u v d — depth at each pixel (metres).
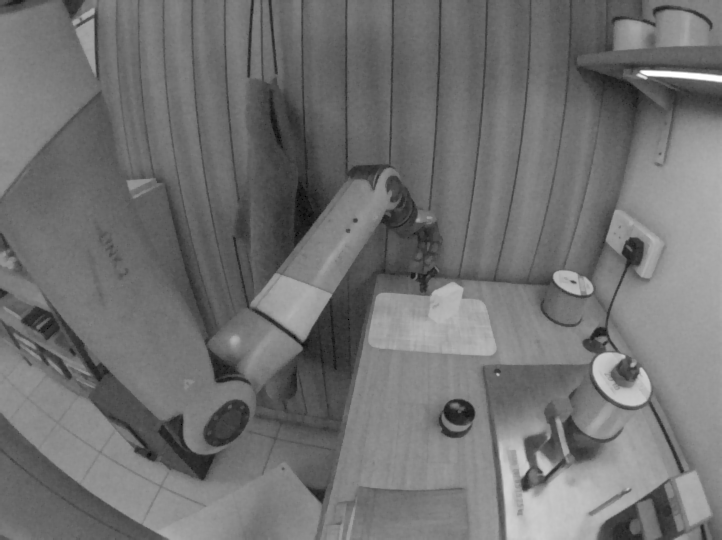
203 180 0.757
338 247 0.390
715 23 0.195
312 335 0.962
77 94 0.104
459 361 0.537
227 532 0.605
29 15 0.060
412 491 0.329
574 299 0.572
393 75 0.579
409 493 0.326
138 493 0.840
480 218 0.702
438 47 0.536
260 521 0.652
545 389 0.449
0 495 0.086
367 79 0.591
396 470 0.361
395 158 0.666
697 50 0.174
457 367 0.525
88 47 0.573
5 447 0.117
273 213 0.606
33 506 0.115
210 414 0.245
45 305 0.736
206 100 0.650
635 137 0.518
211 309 0.989
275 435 1.206
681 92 0.329
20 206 0.097
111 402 0.812
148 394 0.202
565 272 0.640
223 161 0.724
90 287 0.143
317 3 0.518
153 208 0.742
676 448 0.289
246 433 1.200
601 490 0.272
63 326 0.764
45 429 0.935
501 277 0.767
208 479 0.976
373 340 0.587
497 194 0.667
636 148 0.520
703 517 0.105
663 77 0.312
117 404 0.811
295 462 1.098
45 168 0.100
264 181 0.582
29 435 0.862
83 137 0.116
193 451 0.242
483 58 0.531
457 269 0.775
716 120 0.269
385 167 0.445
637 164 0.523
